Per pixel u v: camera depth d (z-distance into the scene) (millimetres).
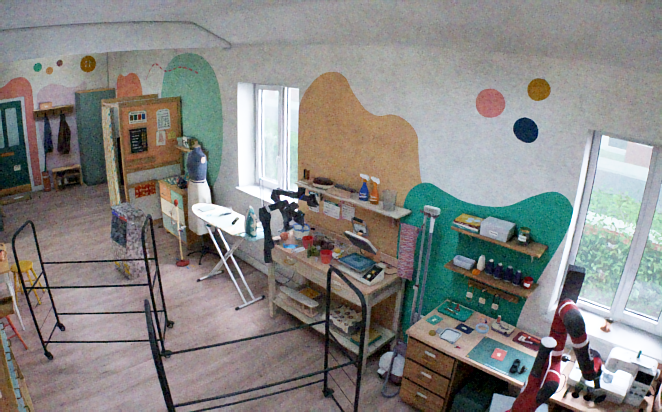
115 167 5789
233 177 5172
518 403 1960
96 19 3204
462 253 3123
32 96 7098
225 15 3731
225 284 4800
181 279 4829
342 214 3948
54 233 5749
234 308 4338
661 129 1950
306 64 3874
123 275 4784
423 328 2897
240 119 4881
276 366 3502
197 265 5195
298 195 4051
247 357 3590
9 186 7140
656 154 2187
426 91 3055
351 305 4129
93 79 8028
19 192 7335
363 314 2388
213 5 3004
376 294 3271
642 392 1894
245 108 4892
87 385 2943
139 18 3521
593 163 2516
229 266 5229
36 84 7097
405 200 3408
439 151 3090
